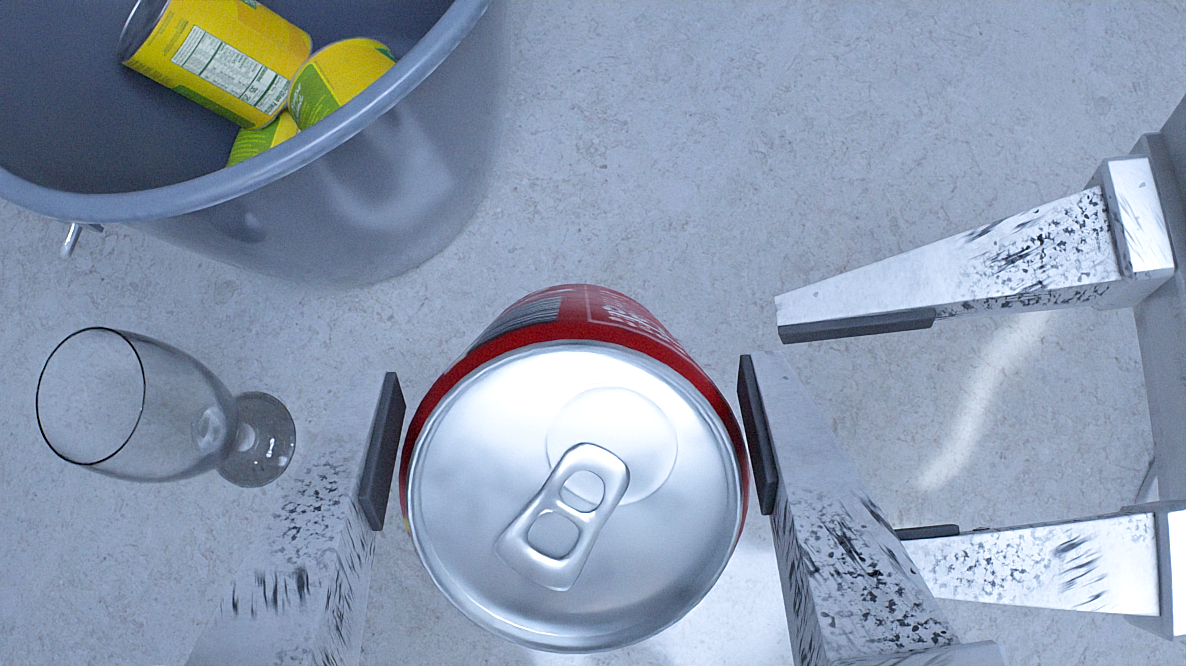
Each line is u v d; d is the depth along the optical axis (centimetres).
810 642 11.0
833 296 15.6
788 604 12.6
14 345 54.6
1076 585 12.7
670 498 14.5
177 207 26.7
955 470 49.9
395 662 48.4
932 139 55.6
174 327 54.4
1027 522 48.8
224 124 55.0
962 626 47.5
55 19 38.0
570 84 57.6
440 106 33.7
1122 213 13.3
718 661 47.8
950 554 13.8
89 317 54.9
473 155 42.5
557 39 58.6
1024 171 54.8
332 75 44.0
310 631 10.8
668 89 57.2
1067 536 12.9
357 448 13.9
